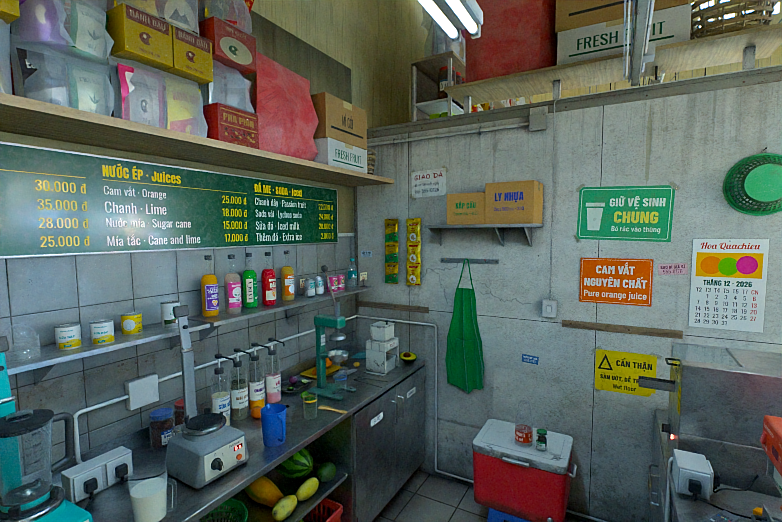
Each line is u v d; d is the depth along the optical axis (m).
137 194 1.690
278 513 1.777
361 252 3.097
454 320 2.706
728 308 2.026
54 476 1.471
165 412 1.726
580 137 2.299
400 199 2.899
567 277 2.390
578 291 2.366
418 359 2.891
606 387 2.328
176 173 1.835
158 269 1.797
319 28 2.693
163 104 1.648
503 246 2.562
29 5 1.193
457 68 2.970
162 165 1.778
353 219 3.114
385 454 2.420
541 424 2.529
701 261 2.066
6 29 1.330
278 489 1.932
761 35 1.819
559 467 2.048
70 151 1.478
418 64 2.894
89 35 1.338
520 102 4.968
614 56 2.060
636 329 2.230
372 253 3.051
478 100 2.716
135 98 1.460
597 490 2.396
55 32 1.258
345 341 3.063
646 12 1.422
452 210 2.464
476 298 2.676
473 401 2.741
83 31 1.327
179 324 1.571
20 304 1.382
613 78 2.334
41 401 1.442
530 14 2.324
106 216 1.590
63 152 1.459
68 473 1.370
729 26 1.921
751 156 1.933
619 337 2.279
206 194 1.972
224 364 2.119
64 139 1.444
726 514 1.264
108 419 1.637
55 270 1.465
